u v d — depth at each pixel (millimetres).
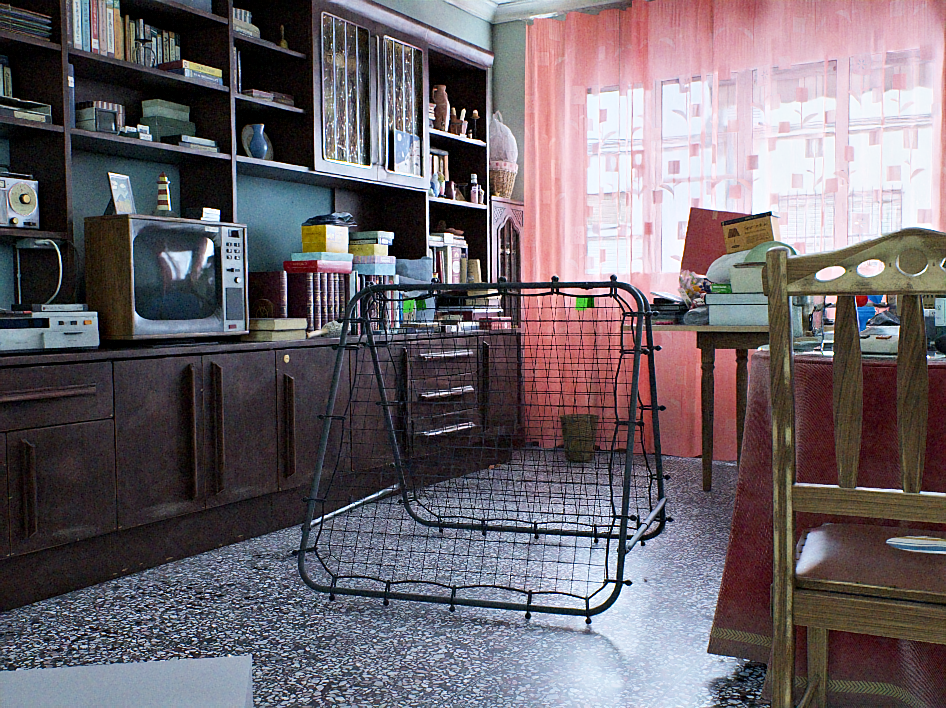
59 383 2978
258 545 3644
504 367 5349
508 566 3326
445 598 2842
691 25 5292
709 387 4556
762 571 2307
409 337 4544
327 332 4135
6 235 3021
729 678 2326
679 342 5435
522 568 3299
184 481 3412
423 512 4192
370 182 4581
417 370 4628
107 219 3269
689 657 2465
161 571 3300
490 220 5647
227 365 3575
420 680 2329
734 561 2348
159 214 3439
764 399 2278
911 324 1387
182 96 3873
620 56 5583
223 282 3595
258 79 4311
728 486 4718
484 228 5524
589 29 5655
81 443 3049
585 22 5632
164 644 2591
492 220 5648
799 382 2097
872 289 1388
